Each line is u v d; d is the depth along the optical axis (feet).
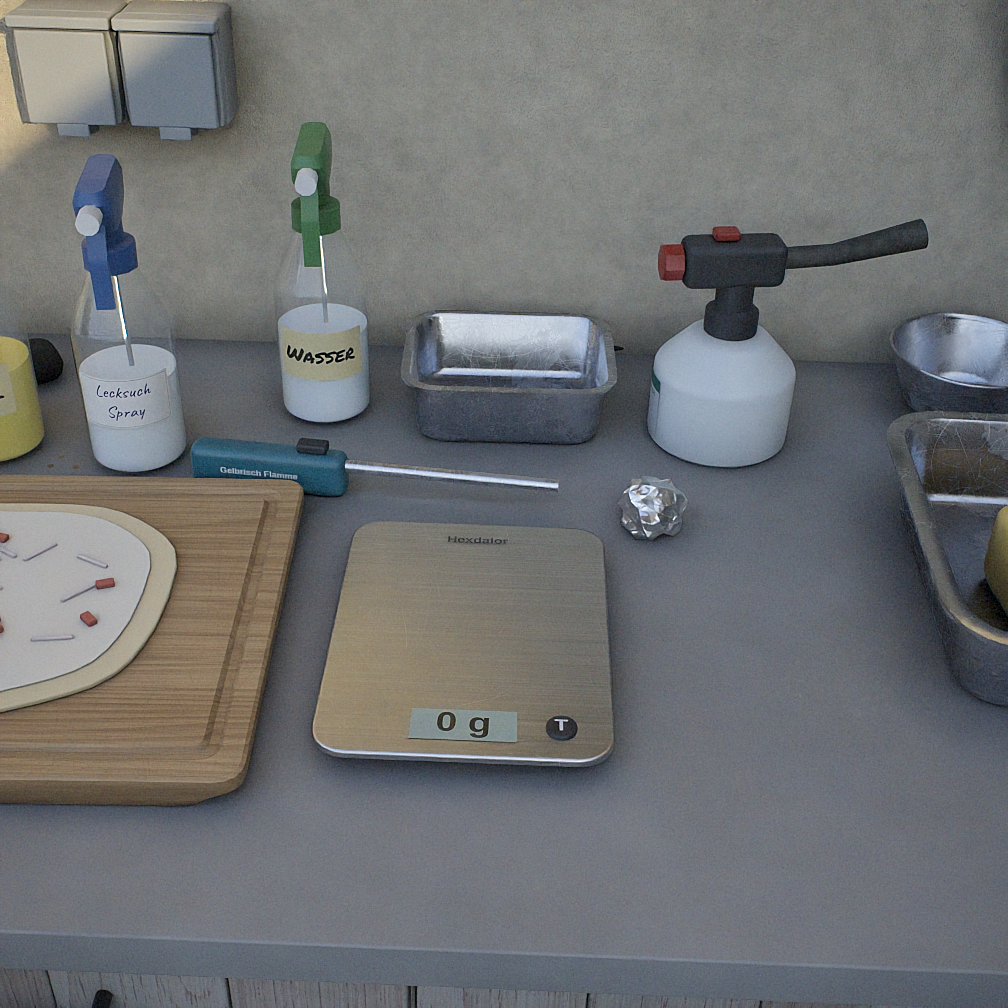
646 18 3.223
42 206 3.554
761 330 3.239
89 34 3.102
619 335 3.718
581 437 3.307
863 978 2.085
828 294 3.626
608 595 2.832
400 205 3.519
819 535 3.034
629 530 2.999
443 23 3.246
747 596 2.840
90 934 2.088
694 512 3.099
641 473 3.233
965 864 2.245
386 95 3.352
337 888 2.173
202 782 2.272
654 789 2.371
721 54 3.266
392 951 2.085
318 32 3.268
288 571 2.801
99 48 3.120
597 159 3.429
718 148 3.402
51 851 2.223
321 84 3.341
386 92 3.347
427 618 2.662
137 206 3.545
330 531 3.003
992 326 3.540
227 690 2.469
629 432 3.392
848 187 3.450
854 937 2.116
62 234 3.598
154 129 3.422
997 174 3.417
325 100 3.364
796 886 2.198
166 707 2.413
